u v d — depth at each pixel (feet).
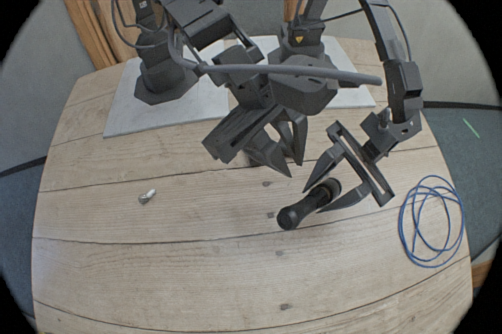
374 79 0.445
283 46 2.033
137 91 2.176
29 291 3.547
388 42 0.952
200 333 1.261
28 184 5.069
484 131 5.119
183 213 1.656
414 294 1.234
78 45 2.832
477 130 5.143
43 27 2.182
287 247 1.511
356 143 1.096
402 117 1.043
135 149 1.933
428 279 1.265
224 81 0.738
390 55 0.965
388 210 1.566
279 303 1.341
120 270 1.464
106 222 1.638
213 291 1.399
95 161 1.907
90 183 1.805
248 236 1.561
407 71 0.890
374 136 0.831
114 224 1.630
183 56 2.431
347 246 1.479
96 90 2.386
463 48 3.301
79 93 2.415
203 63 0.684
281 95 0.623
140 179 1.797
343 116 1.979
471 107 5.527
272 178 1.745
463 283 1.156
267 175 1.758
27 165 5.191
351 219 1.564
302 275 1.417
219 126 0.907
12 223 4.462
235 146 0.823
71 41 2.703
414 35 3.340
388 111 0.668
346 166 1.755
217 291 1.398
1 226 4.395
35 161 5.144
